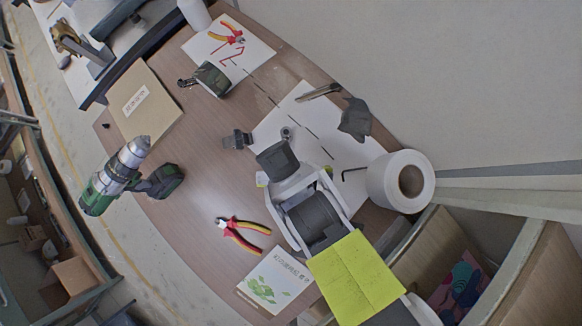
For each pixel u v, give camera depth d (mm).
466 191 346
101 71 438
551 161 163
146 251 1154
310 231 187
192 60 501
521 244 196
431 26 191
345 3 264
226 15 518
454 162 346
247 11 504
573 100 112
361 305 123
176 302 1115
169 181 415
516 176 226
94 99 468
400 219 660
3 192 990
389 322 109
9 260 791
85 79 448
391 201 356
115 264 1137
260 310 424
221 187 463
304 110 483
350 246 161
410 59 262
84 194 236
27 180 1043
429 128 346
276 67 496
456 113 261
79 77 450
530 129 168
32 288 816
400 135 456
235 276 440
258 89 489
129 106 469
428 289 422
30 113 1278
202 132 477
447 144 330
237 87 490
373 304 121
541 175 186
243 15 518
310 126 478
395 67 303
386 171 362
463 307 412
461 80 213
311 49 460
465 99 229
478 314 184
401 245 464
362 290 131
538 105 144
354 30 304
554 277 160
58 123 1262
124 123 464
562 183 163
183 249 446
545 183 186
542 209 181
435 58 224
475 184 327
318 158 470
